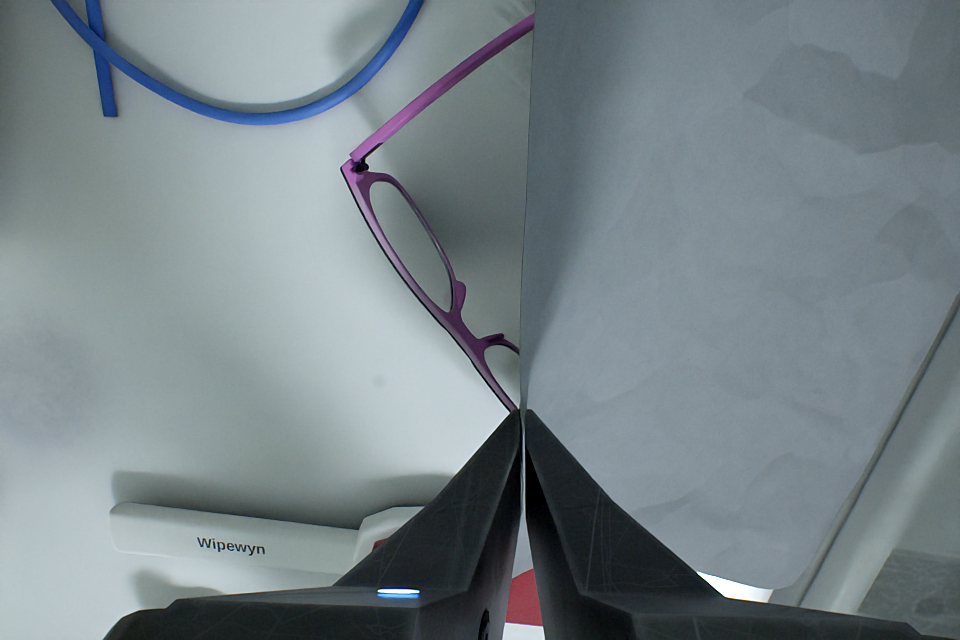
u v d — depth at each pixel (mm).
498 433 111
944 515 234
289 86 212
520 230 219
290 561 256
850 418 189
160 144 224
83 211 235
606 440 183
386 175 203
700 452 196
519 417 118
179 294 241
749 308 174
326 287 233
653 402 181
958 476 228
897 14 150
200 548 260
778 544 209
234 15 207
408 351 237
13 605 303
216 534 256
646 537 78
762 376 184
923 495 232
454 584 70
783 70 148
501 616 97
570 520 82
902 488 235
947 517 234
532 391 136
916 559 241
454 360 236
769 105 150
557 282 117
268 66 211
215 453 262
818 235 168
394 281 229
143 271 240
